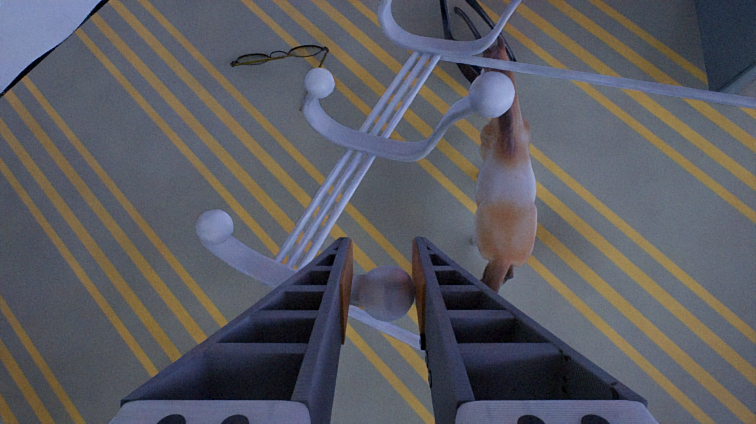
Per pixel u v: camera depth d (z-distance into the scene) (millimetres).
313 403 79
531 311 446
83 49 587
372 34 538
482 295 118
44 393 490
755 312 421
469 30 523
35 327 509
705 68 479
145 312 496
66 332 503
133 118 554
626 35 498
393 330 208
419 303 136
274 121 528
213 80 551
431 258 149
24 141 566
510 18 520
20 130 571
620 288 441
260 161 519
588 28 505
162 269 505
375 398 447
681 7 497
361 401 448
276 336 106
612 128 477
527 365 90
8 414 490
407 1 542
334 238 488
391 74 523
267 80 542
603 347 431
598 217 458
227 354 89
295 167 512
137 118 553
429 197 485
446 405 86
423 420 437
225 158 526
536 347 91
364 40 537
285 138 522
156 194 527
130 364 485
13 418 488
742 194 446
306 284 132
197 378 88
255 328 105
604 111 482
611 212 458
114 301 504
